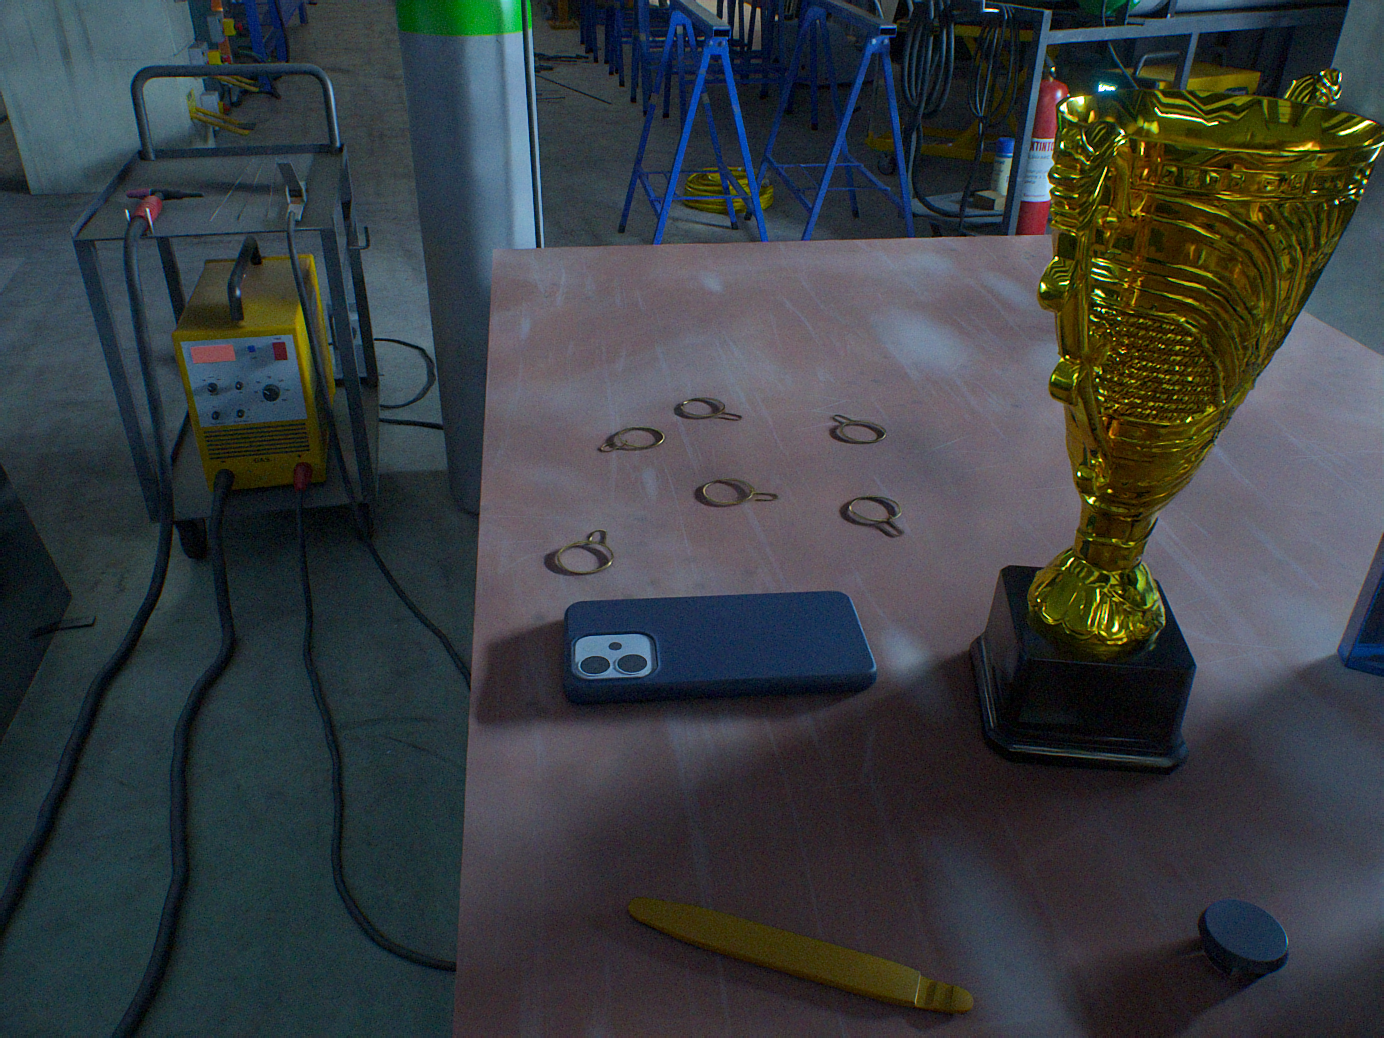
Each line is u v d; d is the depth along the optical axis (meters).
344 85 6.636
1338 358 0.896
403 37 1.869
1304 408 0.811
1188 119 0.429
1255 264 0.361
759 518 0.662
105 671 1.824
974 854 0.439
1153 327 0.383
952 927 0.409
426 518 2.302
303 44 8.050
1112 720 0.474
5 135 5.329
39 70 4.205
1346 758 0.490
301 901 1.454
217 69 2.164
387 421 2.668
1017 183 3.191
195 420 1.995
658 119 5.909
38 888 1.465
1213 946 0.389
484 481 0.696
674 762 0.481
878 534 0.648
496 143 1.925
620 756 0.484
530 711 0.509
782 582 0.604
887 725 0.504
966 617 0.578
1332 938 0.407
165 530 1.905
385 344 3.120
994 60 7.671
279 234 4.009
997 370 0.863
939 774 0.478
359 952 1.388
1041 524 0.661
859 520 0.662
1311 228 0.355
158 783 1.634
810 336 0.919
